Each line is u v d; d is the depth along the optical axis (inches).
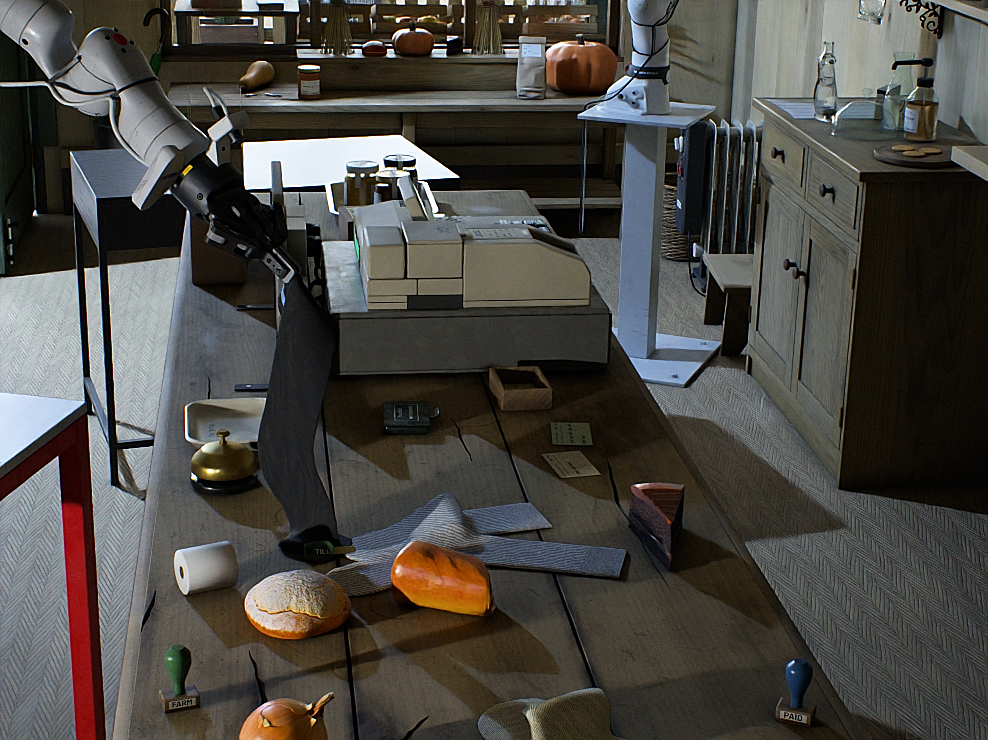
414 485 89.77
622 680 71.25
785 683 71.29
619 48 289.55
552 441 95.77
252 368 106.22
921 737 137.30
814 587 161.87
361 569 80.07
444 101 267.86
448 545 82.57
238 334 112.35
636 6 204.79
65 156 280.59
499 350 105.13
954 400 182.15
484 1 275.69
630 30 287.70
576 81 273.75
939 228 175.77
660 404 206.93
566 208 274.36
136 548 166.81
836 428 183.87
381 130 287.85
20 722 136.69
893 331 178.77
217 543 78.07
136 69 80.74
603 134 289.08
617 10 288.78
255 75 272.94
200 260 122.06
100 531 170.26
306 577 75.14
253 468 88.65
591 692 67.07
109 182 177.62
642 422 98.99
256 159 188.97
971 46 194.41
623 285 219.04
